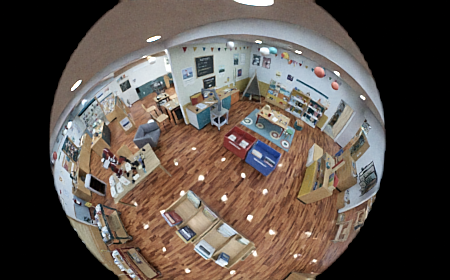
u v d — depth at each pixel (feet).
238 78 14.278
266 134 10.802
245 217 5.890
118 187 4.551
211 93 11.488
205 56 8.114
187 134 11.134
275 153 7.462
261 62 12.524
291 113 13.521
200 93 9.964
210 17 1.638
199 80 9.599
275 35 1.525
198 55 7.598
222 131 11.258
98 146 8.069
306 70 8.328
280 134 10.027
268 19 1.210
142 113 14.842
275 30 1.395
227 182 7.735
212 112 10.097
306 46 1.155
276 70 11.768
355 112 4.350
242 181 7.722
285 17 0.747
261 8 0.724
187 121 11.647
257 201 6.584
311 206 5.290
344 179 4.229
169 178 7.942
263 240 4.500
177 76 7.579
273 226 5.102
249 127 11.543
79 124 7.376
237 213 6.138
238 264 3.362
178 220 4.080
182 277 2.235
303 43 1.154
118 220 4.168
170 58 6.078
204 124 11.319
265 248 4.002
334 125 10.575
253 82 15.080
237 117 12.761
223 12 1.254
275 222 5.281
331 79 5.932
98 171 7.406
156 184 7.515
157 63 17.286
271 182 7.439
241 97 16.246
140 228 4.730
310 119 11.881
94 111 10.385
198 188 7.461
